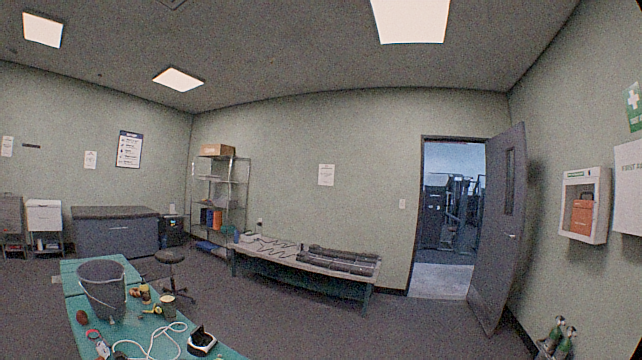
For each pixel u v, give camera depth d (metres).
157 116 3.292
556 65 0.718
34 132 1.122
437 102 2.206
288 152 3.024
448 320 1.529
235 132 3.503
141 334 0.599
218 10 1.248
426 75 2.006
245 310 1.810
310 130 2.902
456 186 7.332
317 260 2.128
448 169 7.846
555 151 0.942
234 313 1.720
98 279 0.690
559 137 0.870
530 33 0.767
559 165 0.889
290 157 3.005
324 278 2.415
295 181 2.946
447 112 2.150
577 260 0.516
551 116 0.952
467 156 7.487
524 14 0.644
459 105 2.082
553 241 0.869
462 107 2.065
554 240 0.858
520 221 1.107
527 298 1.007
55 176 1.541
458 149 7.681
